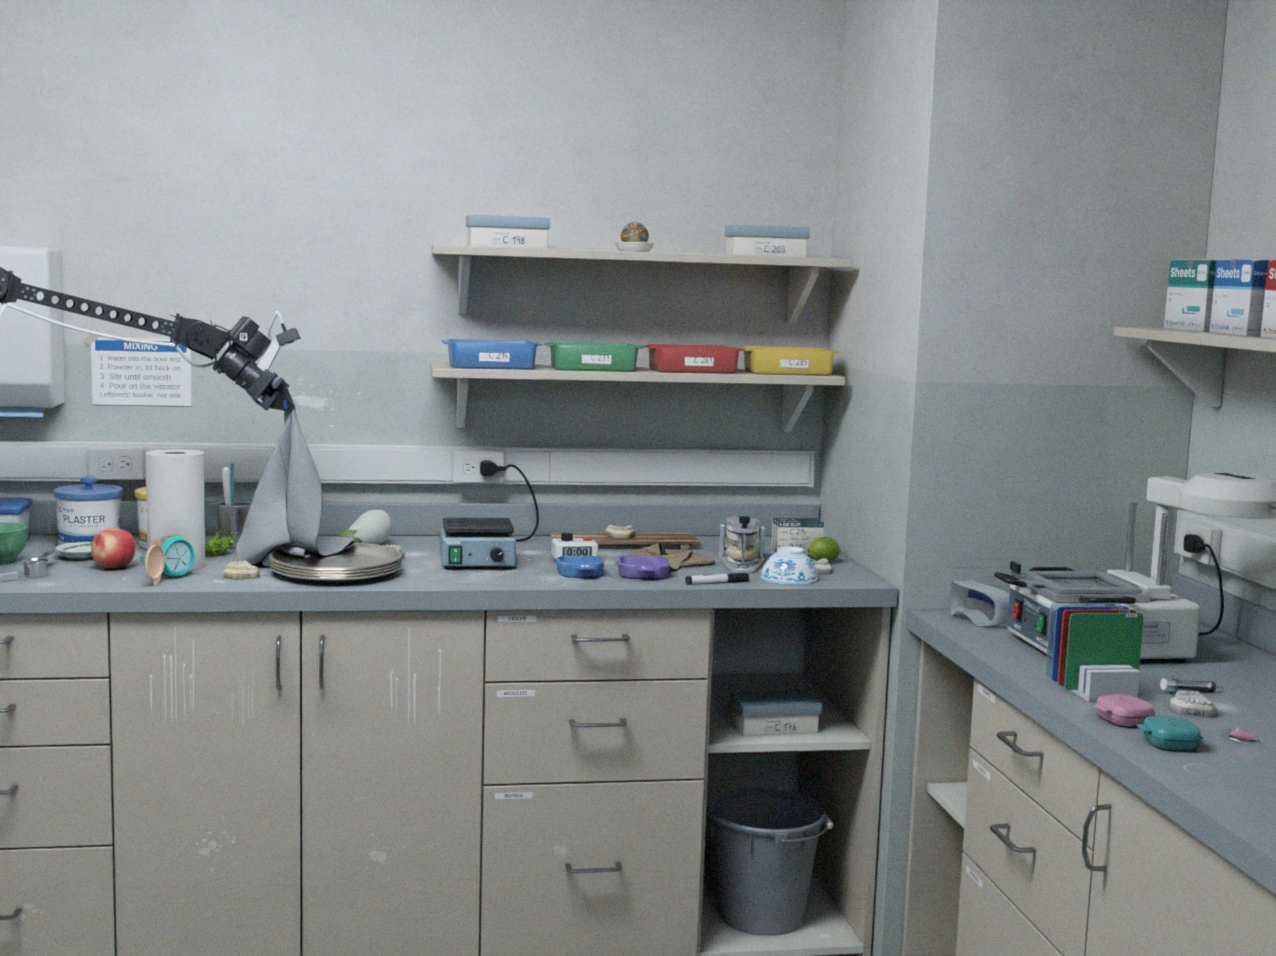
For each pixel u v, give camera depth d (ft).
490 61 10.511
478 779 9.334
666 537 10.767
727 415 11.187
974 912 8.503
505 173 10.645
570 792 9.448
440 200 10.598
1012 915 7.979
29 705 8.805
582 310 10.885
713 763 11.541
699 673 9.472
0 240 10.150
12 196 10.121
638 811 9.544
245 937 9.237
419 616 9.115
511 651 9.245
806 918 10.419
